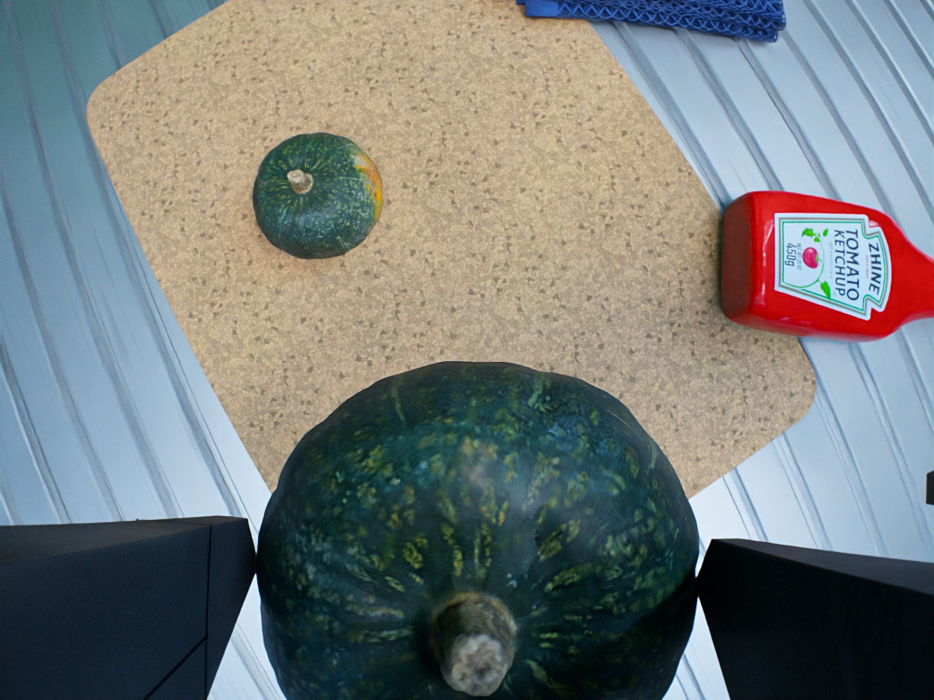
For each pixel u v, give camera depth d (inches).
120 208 14.41
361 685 2.92
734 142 14.55
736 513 13.76
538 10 14.26
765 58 14.77
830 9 14.95
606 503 3.02
